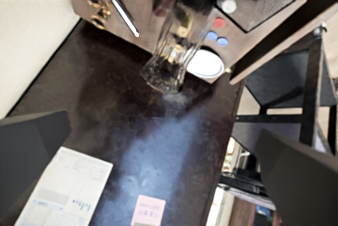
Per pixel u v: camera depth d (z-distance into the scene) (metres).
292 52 1.092
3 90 0.421
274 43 0.417
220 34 0.407
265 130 0.064
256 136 1.222
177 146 0.561
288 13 0.314
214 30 0.403
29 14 0.395
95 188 0.473
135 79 0.579
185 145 0.569
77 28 0.570
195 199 0.535
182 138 0.572
